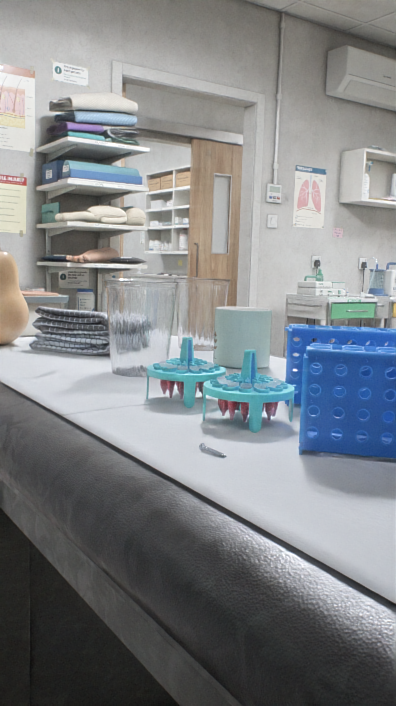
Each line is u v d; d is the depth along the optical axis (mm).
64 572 621
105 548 478
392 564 354
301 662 309
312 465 525
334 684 292
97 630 910
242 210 4362
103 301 3608
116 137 3297
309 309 4258
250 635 338
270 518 415
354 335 722
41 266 3540
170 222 7920
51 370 939
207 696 416
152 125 5371
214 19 3942
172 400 759
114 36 3601
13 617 828
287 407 741
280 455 550
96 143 3146
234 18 4020
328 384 540
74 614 886
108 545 474
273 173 4349
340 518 416
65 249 3603
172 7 3775
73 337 1117
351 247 4851
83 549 520
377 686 278
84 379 875
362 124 4749
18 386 821
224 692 376
